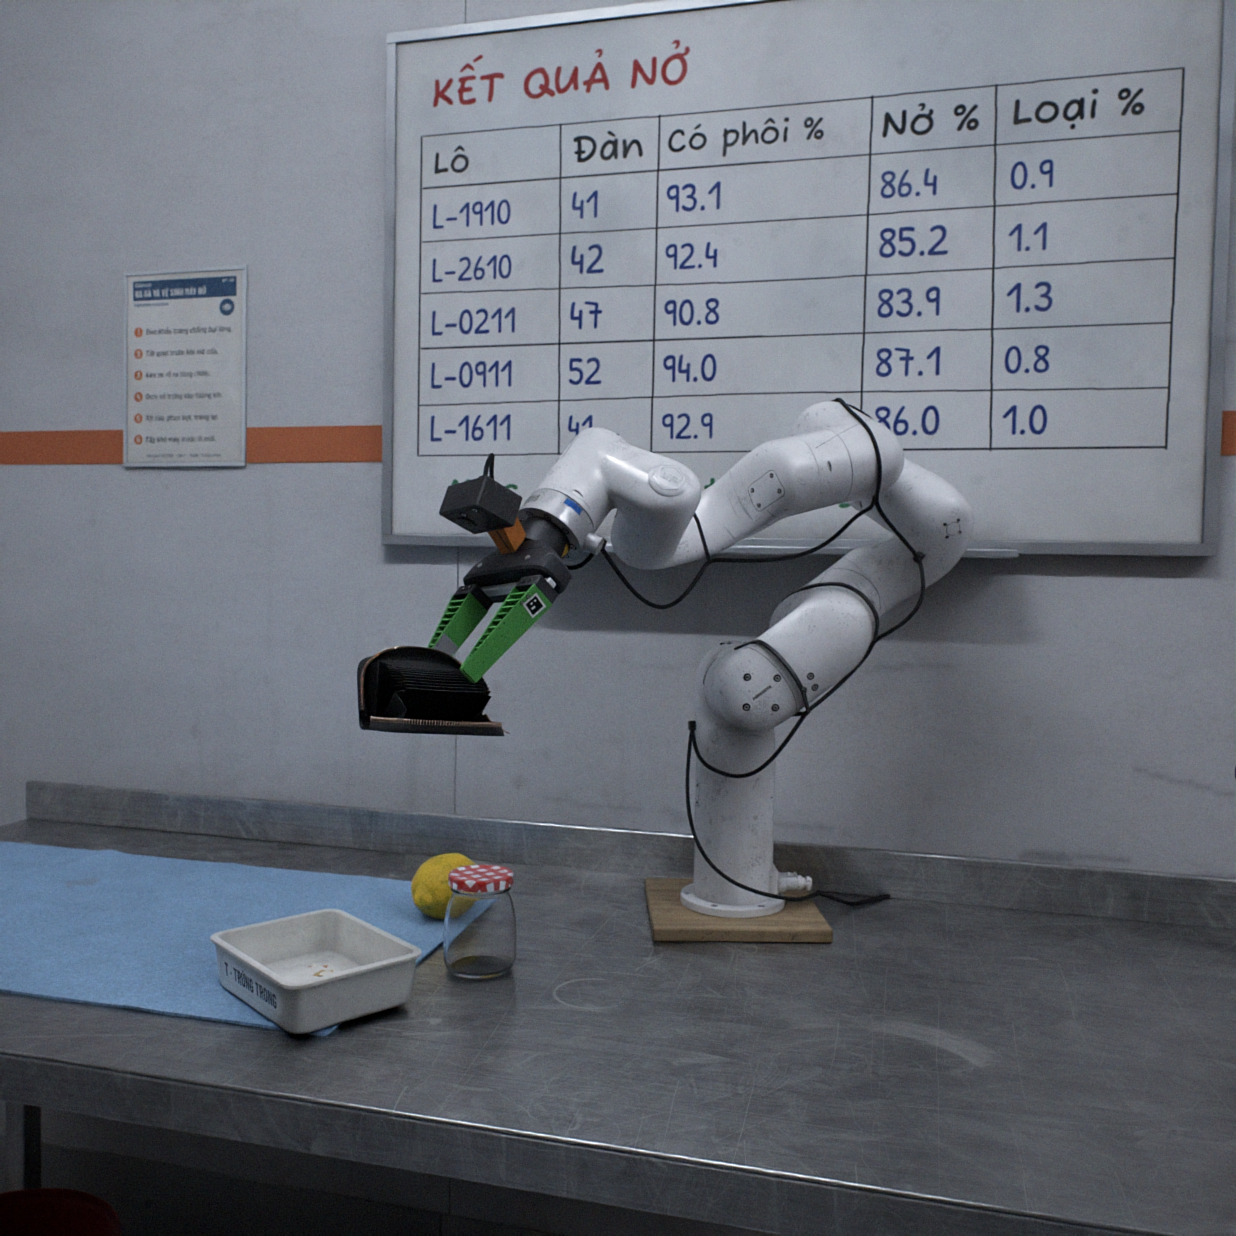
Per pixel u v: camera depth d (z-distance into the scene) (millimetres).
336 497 1681
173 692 1767
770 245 1484
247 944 1083
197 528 1745
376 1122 836
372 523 1667
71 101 1779
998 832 1449
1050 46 1386
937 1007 1053
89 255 1780
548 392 1571
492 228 1585
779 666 1200
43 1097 915
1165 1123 836
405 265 1622
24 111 1803
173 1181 1789
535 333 1573
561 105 1553
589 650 1585
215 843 1616
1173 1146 802
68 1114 1846
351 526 1676
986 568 1442
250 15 1691
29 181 1805
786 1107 850
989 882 1373
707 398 1513
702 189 1505
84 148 1776
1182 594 1383
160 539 1763
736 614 1528
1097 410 1386
